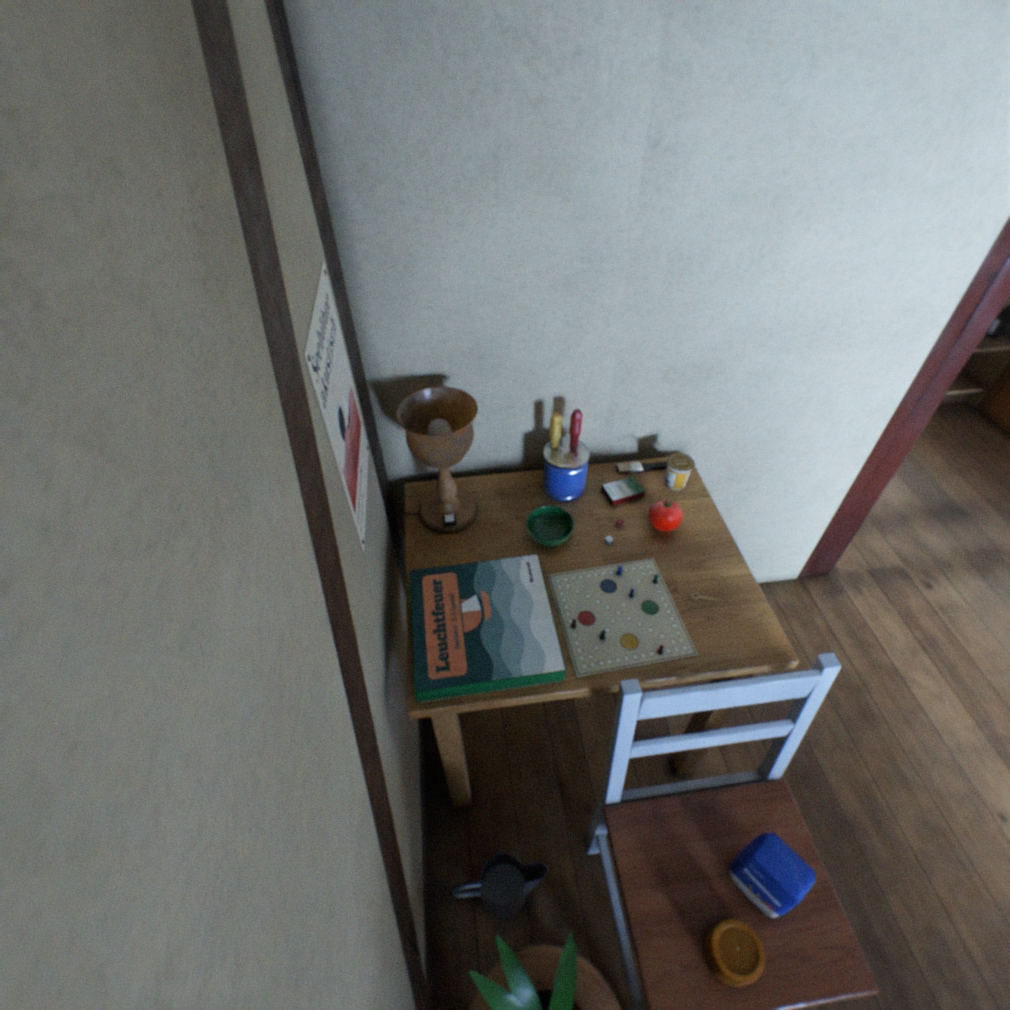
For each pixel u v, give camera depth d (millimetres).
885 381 1578
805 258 1286
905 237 1282
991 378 2871
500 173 1080
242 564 481
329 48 918
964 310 1447
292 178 811
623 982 1411
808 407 1609
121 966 277
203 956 354
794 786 1718
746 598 1296
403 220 1117
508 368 1388
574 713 1879
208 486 430
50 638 253
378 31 911
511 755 1789
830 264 1305
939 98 1089
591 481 1563
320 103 967
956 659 1999
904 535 2390
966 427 2871
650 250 1225
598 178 1110
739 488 1817
